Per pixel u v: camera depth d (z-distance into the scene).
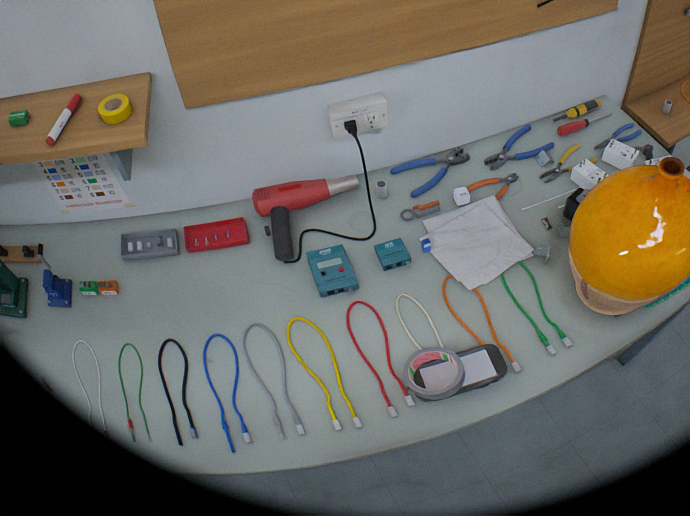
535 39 1.169
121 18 0.785
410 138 1.161
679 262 0.586
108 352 0.610
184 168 0.969
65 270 0.769
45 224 0.876
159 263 0.855
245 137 0.991
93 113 0.722
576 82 1.307
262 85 0.927
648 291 0.597
